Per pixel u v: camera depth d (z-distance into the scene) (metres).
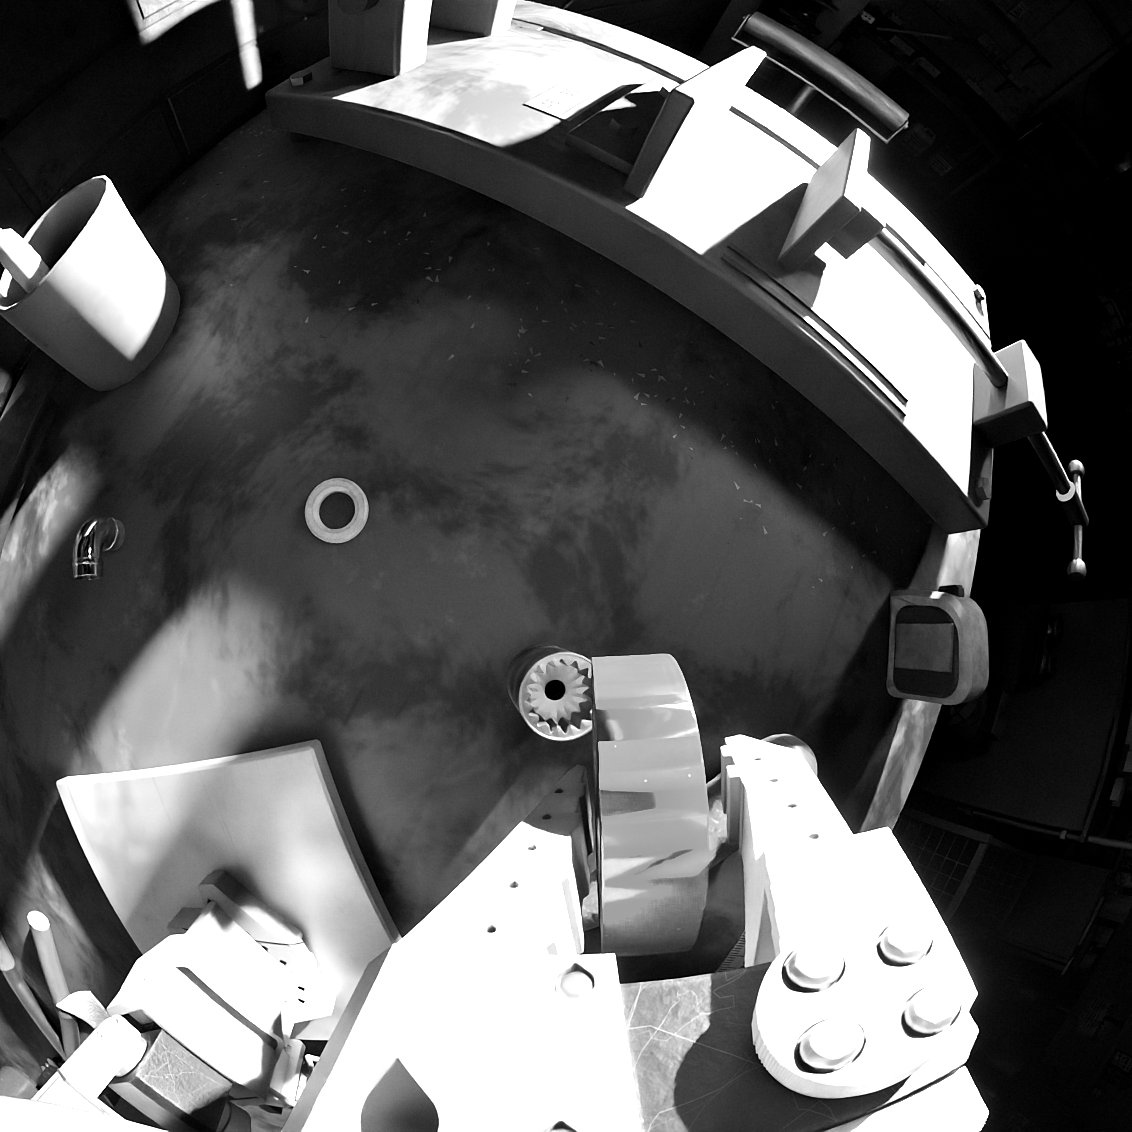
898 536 0.271
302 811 0.163
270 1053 0.071
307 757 0.167
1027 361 0.197
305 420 0.194
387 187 0.214
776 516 0.246
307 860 0.160
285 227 0.198
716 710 0.226
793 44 0.368
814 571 0.249
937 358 0.239
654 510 0.229
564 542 0.217
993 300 2.060
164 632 0.168
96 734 0.149
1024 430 0.209
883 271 0.237
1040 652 0.918
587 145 0.183
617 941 0.071
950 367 0.243
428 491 0.205
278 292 0.195
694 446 0.238
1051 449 0.225
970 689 0.194
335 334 0.201
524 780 0.201
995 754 0.989
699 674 0.226
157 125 0.124
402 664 0.194
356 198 0.209
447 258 0.218
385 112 0.168
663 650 0.223
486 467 0.212
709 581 0.232
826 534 0.254
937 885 1.108
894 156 2.064
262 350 0.191
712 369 0.247
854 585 0.256
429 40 0.181
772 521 0.245
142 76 0.073
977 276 2.042
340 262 0.204
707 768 0.222
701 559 0.232
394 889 0.180
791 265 0.202
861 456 0.270
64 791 0.126
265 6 0.096
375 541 0.197
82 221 0.098
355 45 0.141
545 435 0.220
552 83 0.194
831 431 0.265
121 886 0.127
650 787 0.075
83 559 0.134
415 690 0.194
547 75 0.194
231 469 0.183
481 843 0.193
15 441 0.142
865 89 0.383
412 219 0.216
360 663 0.190
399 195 0.215
